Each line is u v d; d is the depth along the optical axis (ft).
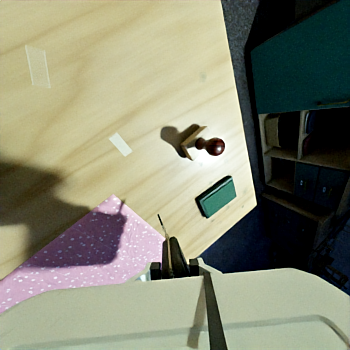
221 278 0.292
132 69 0.532
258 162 5.896
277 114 4.326
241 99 4.300
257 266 10.970
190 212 0.976
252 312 0.207
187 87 0.646
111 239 0.777
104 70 0.498
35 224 0.587
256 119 4.776
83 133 0.540
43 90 0.452
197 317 0.206
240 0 3.237
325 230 5.266
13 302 0.671
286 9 3.685
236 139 0.904
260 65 3.531
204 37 0.598
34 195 0.547
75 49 0.448
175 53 0.573
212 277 0.299
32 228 0.588
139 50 0.519
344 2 2.094
